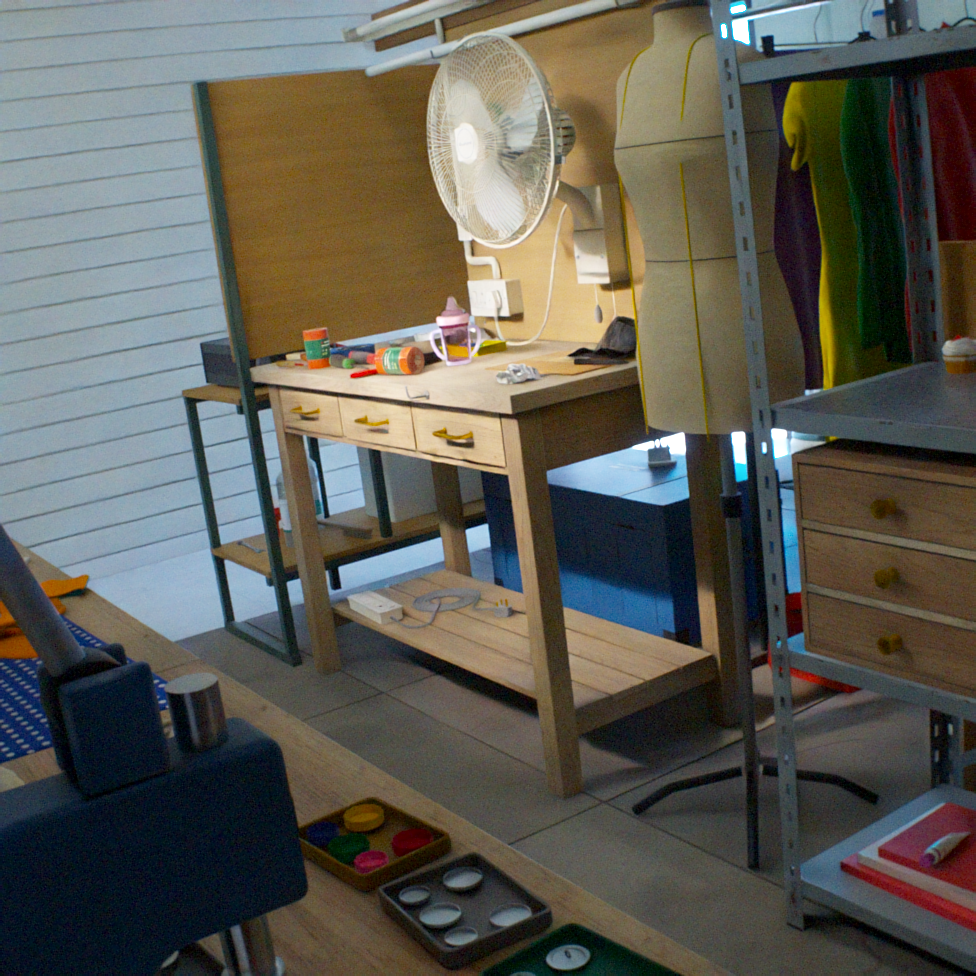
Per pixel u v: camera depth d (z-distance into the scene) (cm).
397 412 289.3
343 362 313.5
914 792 248.6
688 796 261.6
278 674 362.9
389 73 366.3
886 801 247.0
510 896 70.3
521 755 291.6
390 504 401.6
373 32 346.8
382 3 526.4
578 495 344.9
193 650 392.2
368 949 67.2
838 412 180.4
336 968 65.8
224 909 47.7
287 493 349.2
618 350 267.7
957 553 167.6
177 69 482.9
